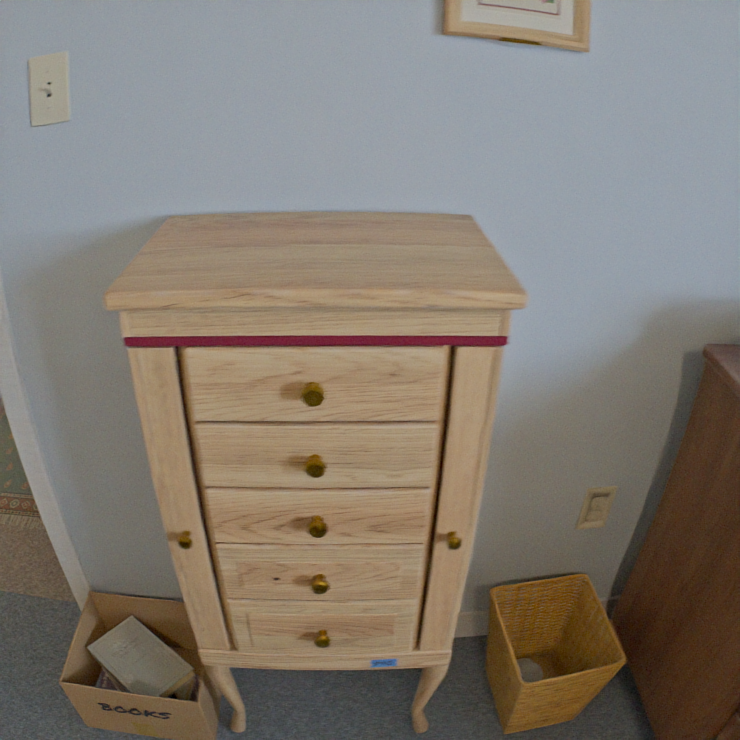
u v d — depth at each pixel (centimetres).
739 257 96.0
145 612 125.1
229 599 87.5
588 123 84.9
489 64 80.6
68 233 89.5
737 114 83.2
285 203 89.8
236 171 87.0
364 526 80.5
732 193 90.1
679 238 94.2
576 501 120.7
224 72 79.6
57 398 103.9
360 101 82.9
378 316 66.4
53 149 82.6
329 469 75.7
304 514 79.1
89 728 108.6
